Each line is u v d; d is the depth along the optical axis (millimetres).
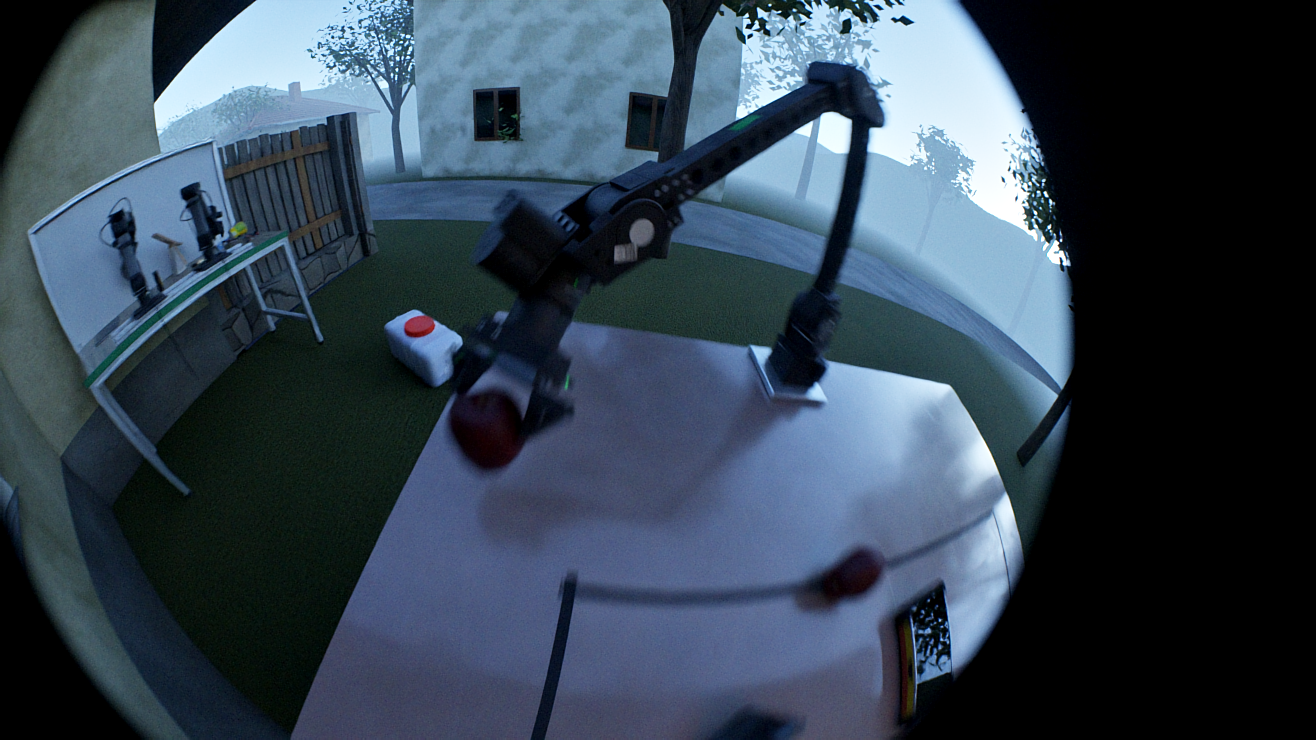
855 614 160
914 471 286
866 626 136
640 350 615
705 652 199
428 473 400
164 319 828
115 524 556
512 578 292
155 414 1101
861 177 257
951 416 345
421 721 152
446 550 316
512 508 363
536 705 176
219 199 1365
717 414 475
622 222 235
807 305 419
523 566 304
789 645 171
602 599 269
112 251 701
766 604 225
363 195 2835
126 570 378
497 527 343
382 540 318
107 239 650
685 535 320
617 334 658
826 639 154
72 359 508
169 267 1118
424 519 346
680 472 394
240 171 1587
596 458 422
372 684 177
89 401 616
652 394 518
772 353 551
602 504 365
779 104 212
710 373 557
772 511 323
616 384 539
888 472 310
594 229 238
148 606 339
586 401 509
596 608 261
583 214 290
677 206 245
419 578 285
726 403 493
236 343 1801
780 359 518
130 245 628
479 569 300
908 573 154
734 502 346
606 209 242
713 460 404
